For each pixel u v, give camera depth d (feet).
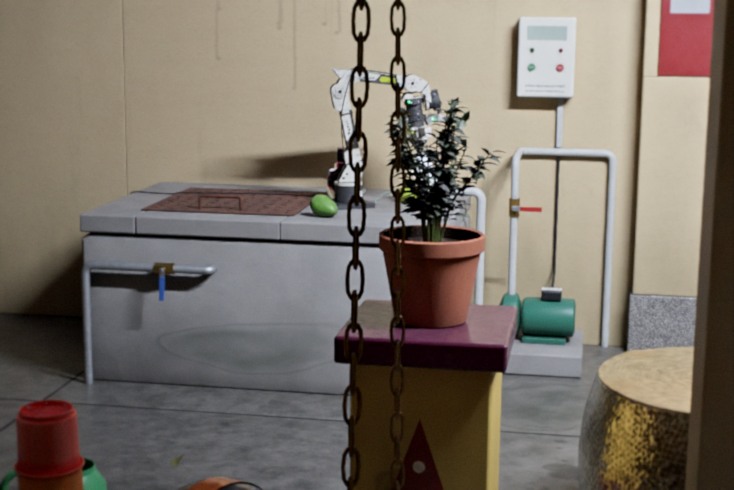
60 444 4.819
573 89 14.925
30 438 4.796
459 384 8.740
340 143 15.750
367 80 4.393
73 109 16.269
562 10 15.001
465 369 8.614
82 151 16.351
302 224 13.261
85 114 16.254
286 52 15.660
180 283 13.612
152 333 13.772
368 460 8.955
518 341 14.779
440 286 8.838
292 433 12.325
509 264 14.730
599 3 14.914
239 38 15.730
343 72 14.006
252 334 13.576
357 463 4.537
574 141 15.252
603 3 14.906
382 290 13.240
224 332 13.627
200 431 12.356
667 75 14.650
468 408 8.760
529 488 10.980
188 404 13.183
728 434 7.189
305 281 13.367
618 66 15.006
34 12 16.125
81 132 16.307
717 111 6.985
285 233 13.310
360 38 4.353
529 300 14.704
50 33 16.139
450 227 9.393
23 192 16.594
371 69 15.517
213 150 16.047
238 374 13.686
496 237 15.626
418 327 8.975
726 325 7.080
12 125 16.452
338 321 13.384
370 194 15.281
